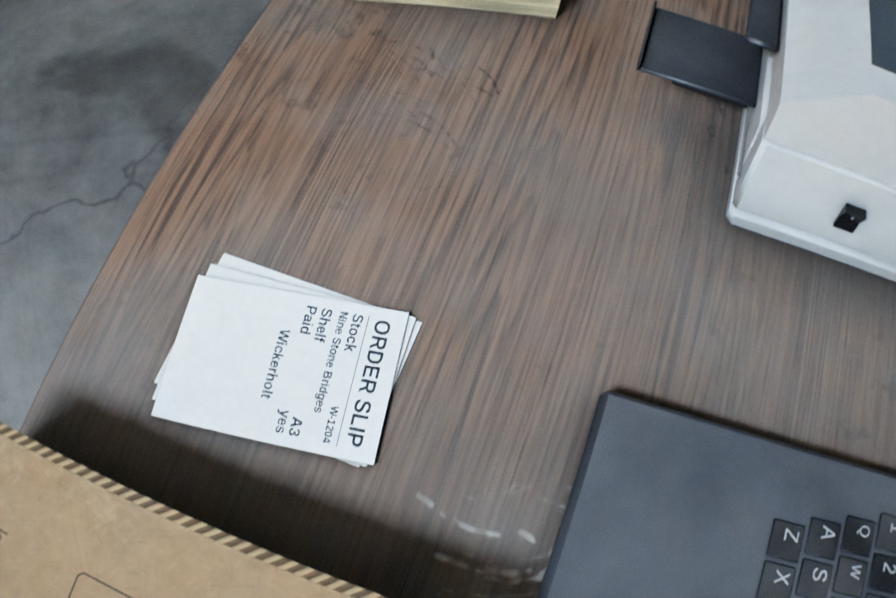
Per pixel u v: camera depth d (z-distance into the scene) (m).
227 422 0.424
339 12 0.566
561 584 0.379
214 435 0.424
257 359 0.441
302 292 0.462
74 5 1.627
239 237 0.479
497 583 0.395
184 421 0.424
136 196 1.390
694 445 0.412
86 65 1.538
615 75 0.545
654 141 0.520
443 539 0.404
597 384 0.444
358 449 0.421
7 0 1.647
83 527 0.339
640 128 0.524
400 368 0.444
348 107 0.525
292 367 0.440
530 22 0.565
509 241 0.482
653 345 0.455
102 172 1.414
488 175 0.503
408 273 0.471
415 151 0.510
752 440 0.414
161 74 1.523
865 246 0.455
